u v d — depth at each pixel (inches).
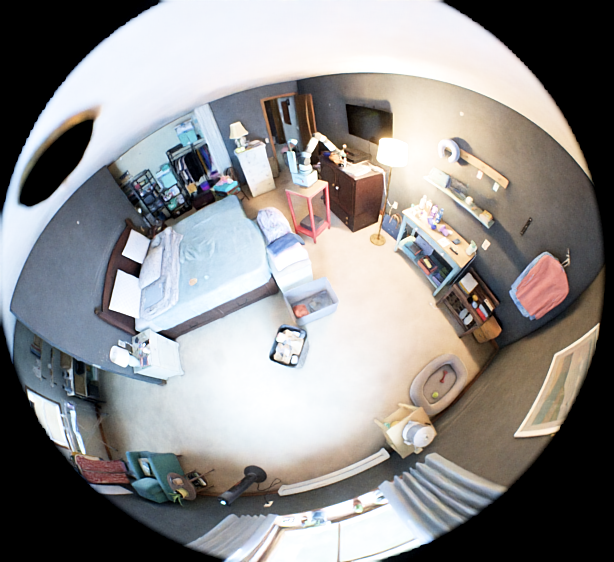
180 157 138.57
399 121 65.78
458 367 56.11
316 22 6.49
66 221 35.62
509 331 47.87
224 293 78.58
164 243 101.37
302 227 117.86
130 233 91.24
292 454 52.44
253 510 23.23
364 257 105.16
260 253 83.46
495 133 26.91
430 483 12.85
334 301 88.00
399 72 40.41
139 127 38.87
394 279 94.05
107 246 68.80
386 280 94.55
